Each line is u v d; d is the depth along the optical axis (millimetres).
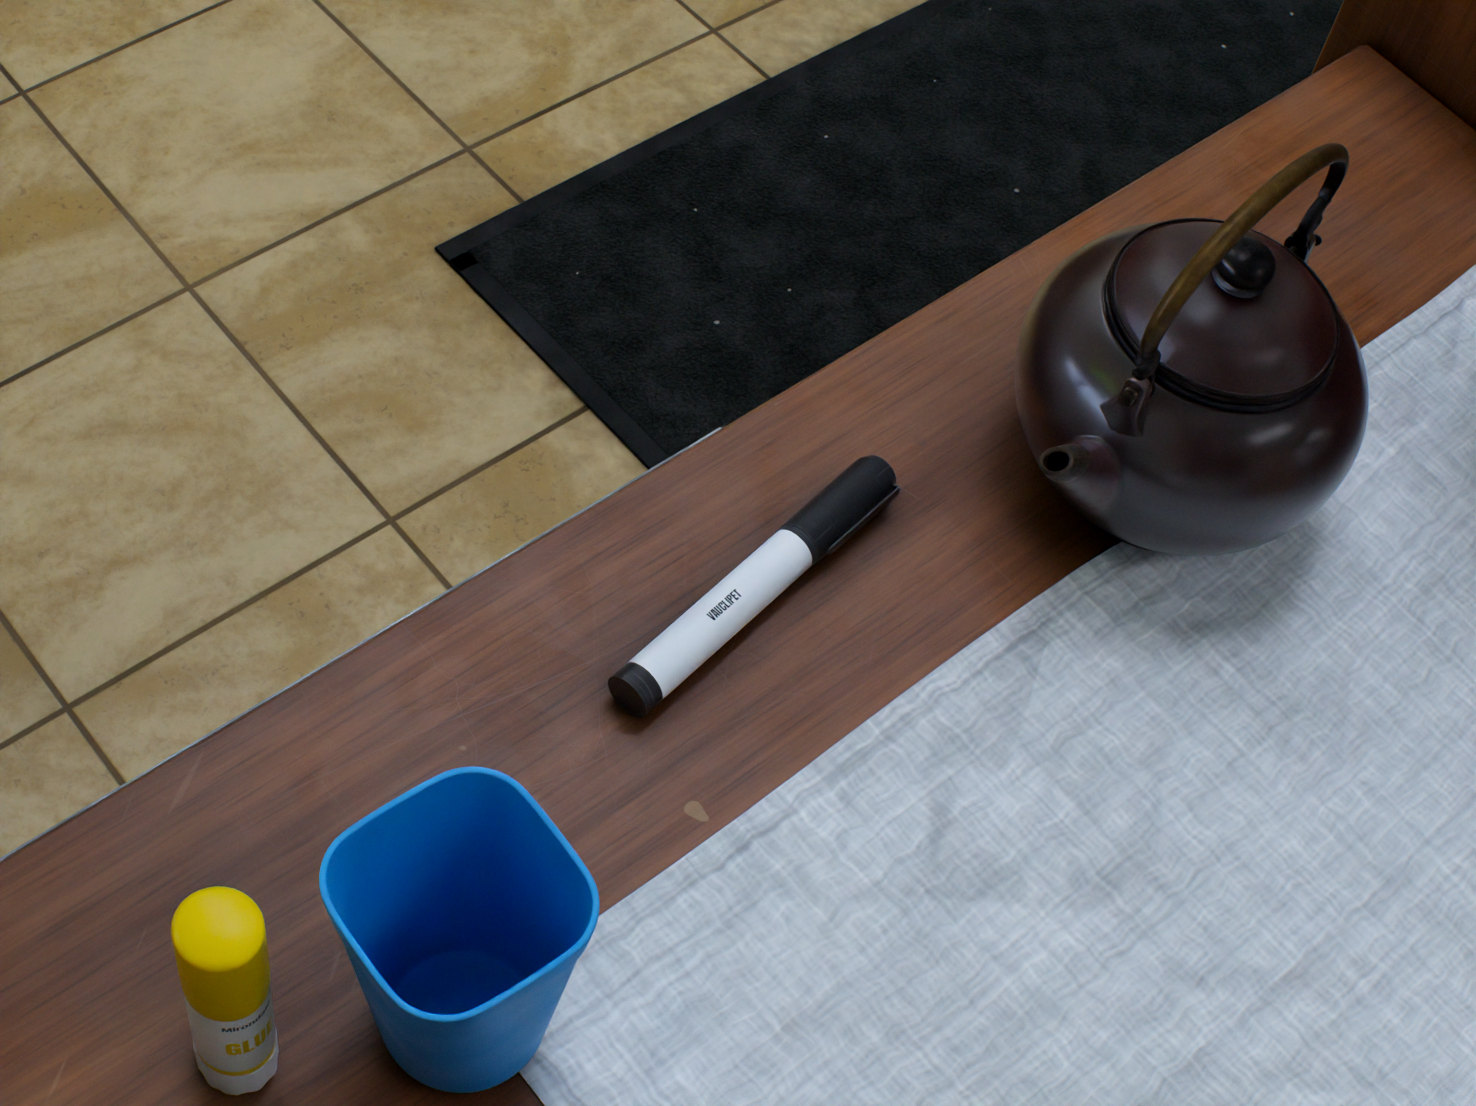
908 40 2129
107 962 637
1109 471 708
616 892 670
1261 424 703
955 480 782
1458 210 902
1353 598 767
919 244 1959
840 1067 640
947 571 757
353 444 1764
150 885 654
